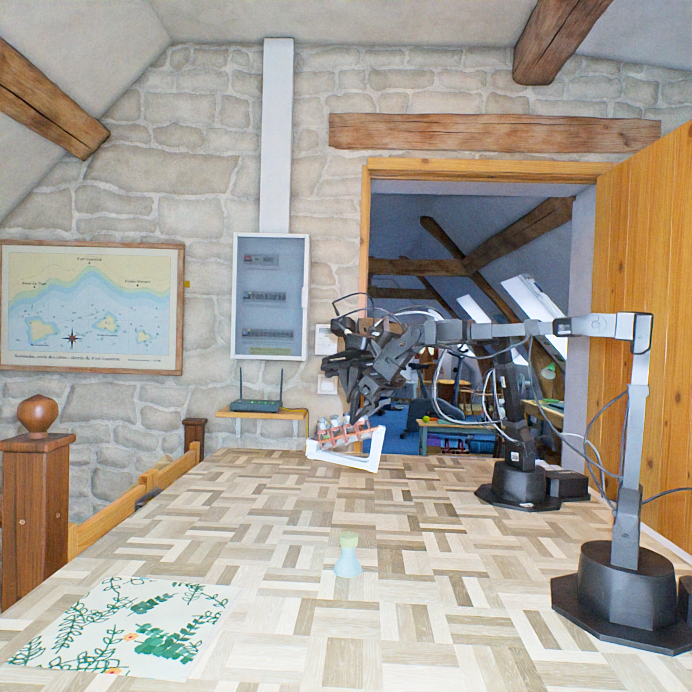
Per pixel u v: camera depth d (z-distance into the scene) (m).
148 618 0.694
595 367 1.994
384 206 4.572
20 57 1.542
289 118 2.019
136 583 0.788
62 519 1.080
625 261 1.805
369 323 1.161
